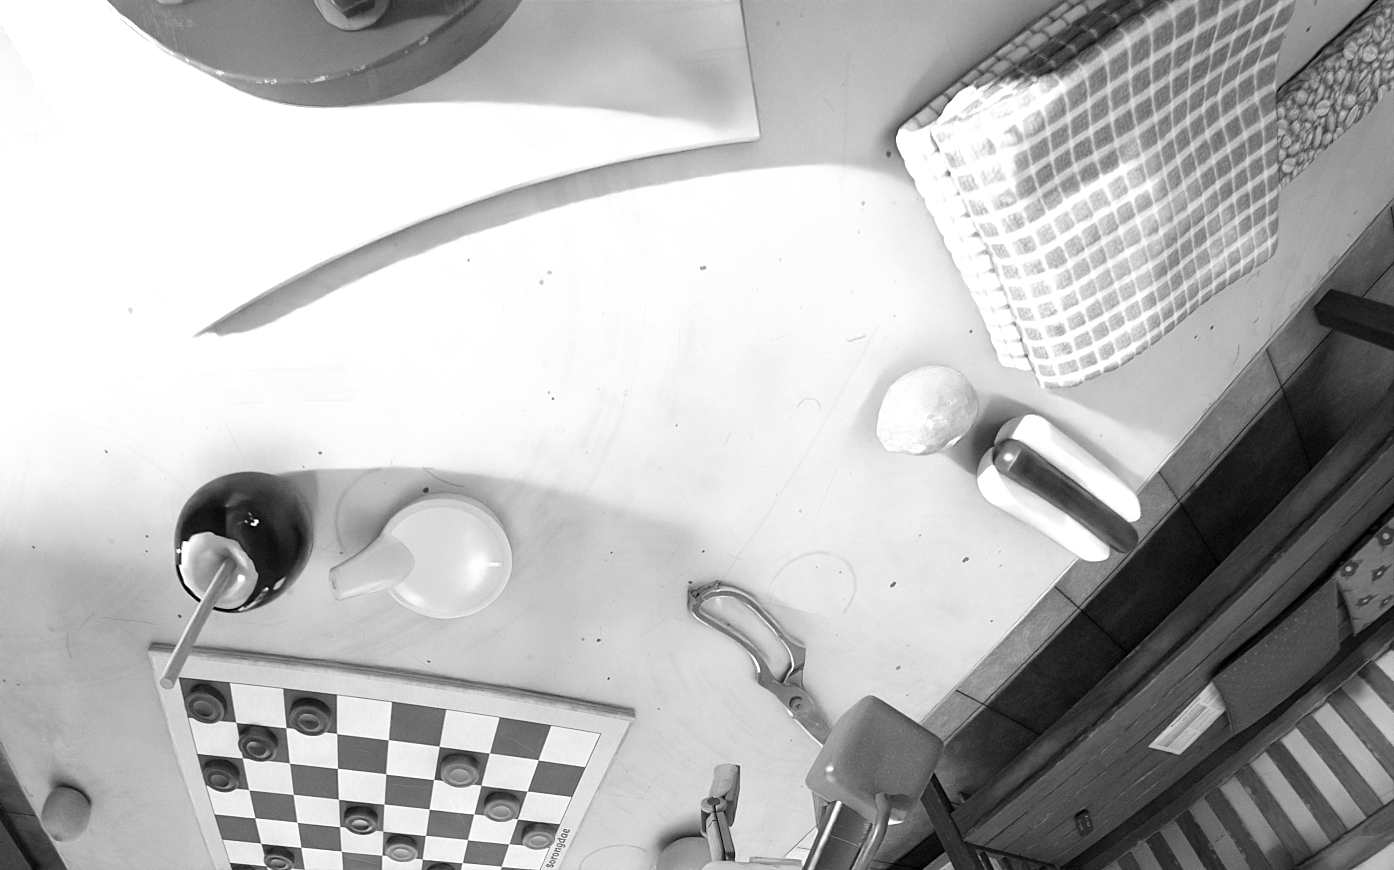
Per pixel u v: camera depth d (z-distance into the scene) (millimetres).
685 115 135
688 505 313
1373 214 115
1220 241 126
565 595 354
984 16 95
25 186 95
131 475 220
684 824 584
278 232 146
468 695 397
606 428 268
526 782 483
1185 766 1322
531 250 185
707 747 495
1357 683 923
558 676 409
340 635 346
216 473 237
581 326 220
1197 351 212
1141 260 139
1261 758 1189
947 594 384
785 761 524
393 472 266
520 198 164
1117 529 290
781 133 146
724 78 122
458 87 115
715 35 107
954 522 333
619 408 259
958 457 293
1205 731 1189
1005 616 404
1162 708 1089
